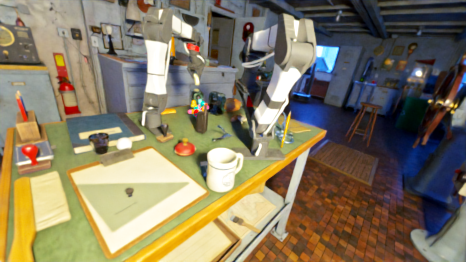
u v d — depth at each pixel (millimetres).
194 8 3126
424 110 4112
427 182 1992
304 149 814
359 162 2550
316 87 6893
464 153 1782
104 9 2277
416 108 4193
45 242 304
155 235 339
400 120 4519
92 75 2354
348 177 2174
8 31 1620
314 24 5057
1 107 1634
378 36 5280
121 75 1811
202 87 2533
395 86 5282
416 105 4186
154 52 676
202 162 558
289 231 1373
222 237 937
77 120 698
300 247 1265
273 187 1827
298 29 477
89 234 325
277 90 508
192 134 764
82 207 375
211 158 486
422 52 4956
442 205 1867
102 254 298
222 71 2726
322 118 4536
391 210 1732
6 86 1614
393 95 5241
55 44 2071
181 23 782
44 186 402
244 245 924
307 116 4532
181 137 725
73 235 320
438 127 3823
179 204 407
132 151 583
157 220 363
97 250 303
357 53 5548
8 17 1779
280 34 447
